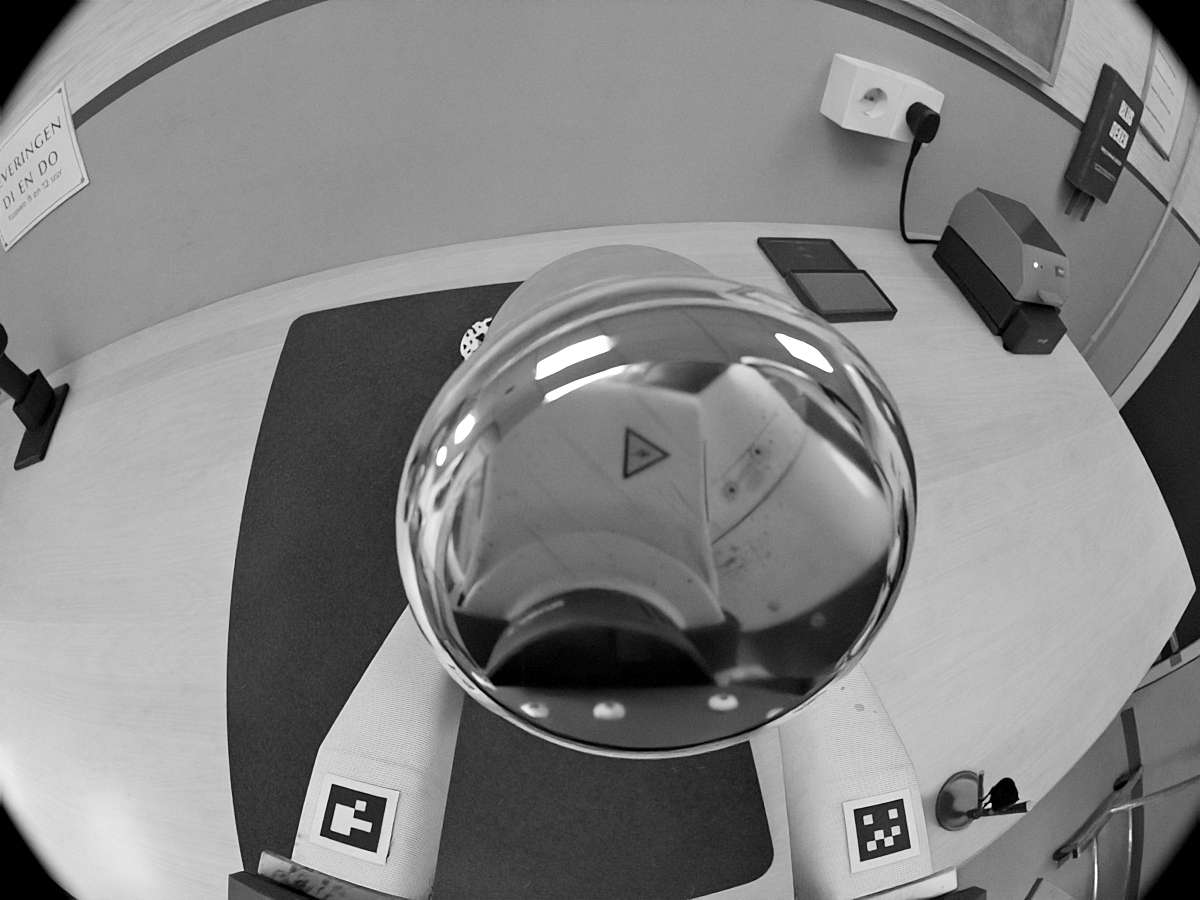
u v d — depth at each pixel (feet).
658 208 1.788
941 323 1.660
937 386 1.458
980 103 1.436
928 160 1.720
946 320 1.677
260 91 0.993
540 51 1.195
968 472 1.270
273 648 0.891
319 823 0.178
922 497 1.213
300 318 1.449
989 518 1.185
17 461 0.995
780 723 0.165
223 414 1.237
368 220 1.524
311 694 0.851
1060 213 2.025
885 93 1.307
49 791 0.452
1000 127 1.539
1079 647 0.947
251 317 1.473
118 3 0.387
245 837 0.637
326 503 1.097
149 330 1.449
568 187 1.636
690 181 1.710
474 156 1.450
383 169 1.388
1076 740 0.789
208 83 0.876
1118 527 1.180
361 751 0.216
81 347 1.342
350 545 1.045
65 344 1.276
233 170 1.167
